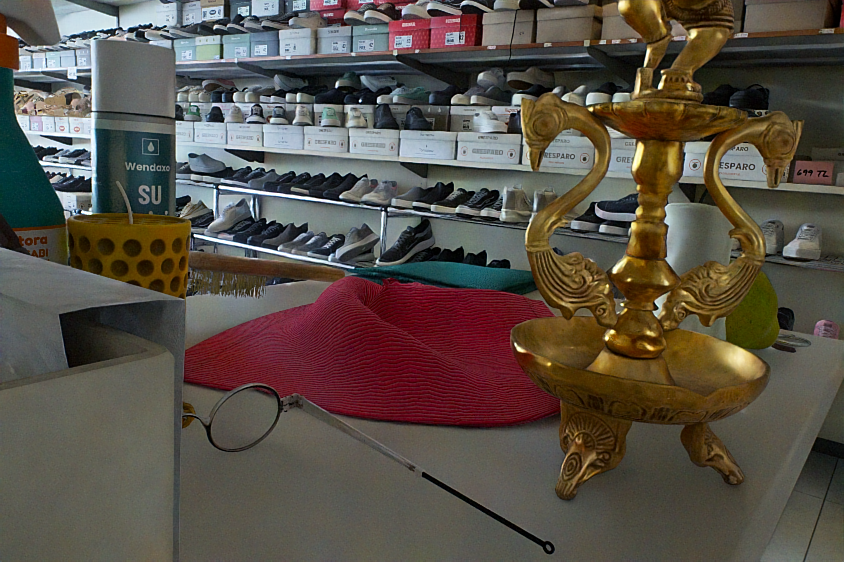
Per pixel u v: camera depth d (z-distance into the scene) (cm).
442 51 287.9
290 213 373.1
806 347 54.5
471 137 269.7
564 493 26.0
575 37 254.0
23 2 38.0
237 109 364.7
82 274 8.3
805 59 243.9
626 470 29.4
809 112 261.3
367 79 326.6
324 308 41.4
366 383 35.1
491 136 264.0
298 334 43.1
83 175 469.0
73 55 480.8
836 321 219.4
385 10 312.0
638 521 25.1
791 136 27.4
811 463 218.6
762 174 207.9
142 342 6.6
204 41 388.2
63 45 475.5
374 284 48.8
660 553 23.1
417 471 25.9
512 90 338.3
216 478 26.1
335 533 22.9
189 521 23.0
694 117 24.6
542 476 28.2
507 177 288.2
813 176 211.8
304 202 365.5
